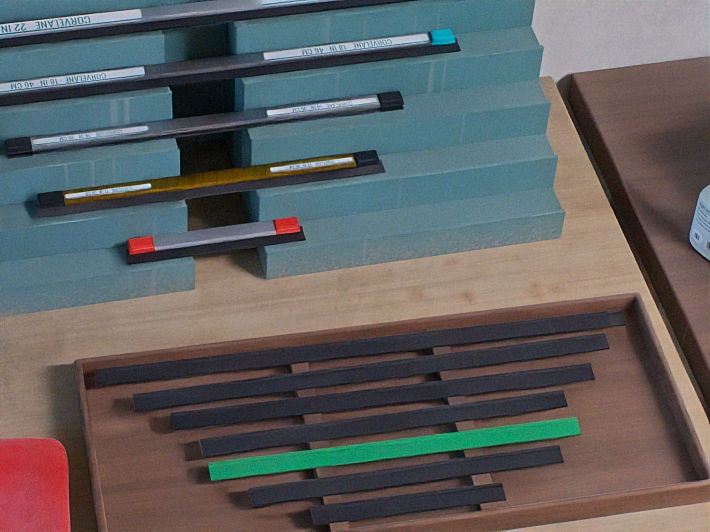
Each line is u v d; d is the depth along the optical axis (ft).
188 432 5.679
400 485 5.548
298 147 6.088
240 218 6.278
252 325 5.986
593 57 6.828
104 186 5.994
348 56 6.124
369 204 6.160
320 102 6.127
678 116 6.708
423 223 6.169
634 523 5.581
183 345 5.919
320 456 5.587
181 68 6.025
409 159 6.191
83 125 5.982
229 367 5.785
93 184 5.993
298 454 5.581
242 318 6.002
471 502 5.515
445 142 6.222
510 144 6.262
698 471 5.665
